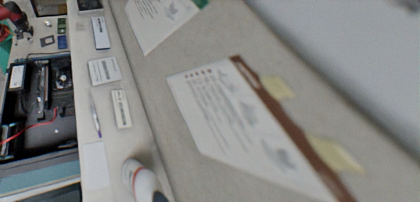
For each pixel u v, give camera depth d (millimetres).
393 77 108
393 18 108
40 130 758
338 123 136
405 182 110
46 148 716
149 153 421
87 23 704
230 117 226
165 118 386
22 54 1034
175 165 359
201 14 266
